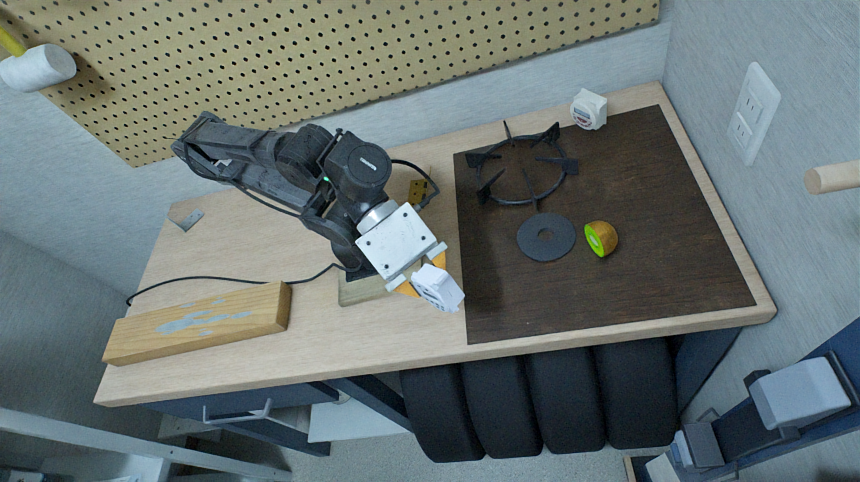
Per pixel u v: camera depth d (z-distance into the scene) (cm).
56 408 125.1
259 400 85.8
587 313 64.2
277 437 126.5
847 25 38.7
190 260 97.4
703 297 60.6
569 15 73.4
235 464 127.5
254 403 87.4
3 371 114.8
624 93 85.5
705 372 84.4
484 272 73.0
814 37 43.0
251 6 70.9
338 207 67.7
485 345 66.6
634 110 82.0
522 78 85.0
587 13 73.2
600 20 74.3
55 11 70.7
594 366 94.3
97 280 143.6
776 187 54.3
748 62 55.2
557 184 77.0
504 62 80.3
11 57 72.0
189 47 76.4
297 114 88.8
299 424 161.3
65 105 85.6
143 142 93.8
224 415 108.5
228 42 75.8
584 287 66.5
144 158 97.6
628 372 91.3
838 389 38.6
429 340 69.8
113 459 110.3
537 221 74.3
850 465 50.2
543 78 85.2
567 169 77.5
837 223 44.8
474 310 69.9
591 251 69.3
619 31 77.6
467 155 83.7
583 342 64.5
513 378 96.6
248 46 76.5
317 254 87.0
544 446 133.6
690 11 68.5
